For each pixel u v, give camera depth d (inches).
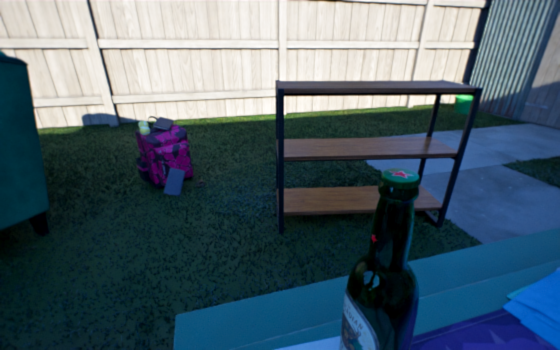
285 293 29.13
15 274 53.45
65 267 55.69
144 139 78.62
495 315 13.63
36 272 54.39
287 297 28.67
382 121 160.63
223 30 144.88
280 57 155.56
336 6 155.47
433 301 14.48
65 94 137.65
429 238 64.66
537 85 153.15
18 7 119.71
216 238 64.19
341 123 155.80
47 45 126.25
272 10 147.85
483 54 181.28
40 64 129.73
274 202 77.84
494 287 15.33
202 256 58.67
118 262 57.03
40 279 52.85
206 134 136.05
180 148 82.90
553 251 35.28
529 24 154.35
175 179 81.83
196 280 52.86
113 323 44.71
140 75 142.81
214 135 134.68
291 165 102.47
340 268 55.90
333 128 146.92
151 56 141.16
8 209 56.16
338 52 166.47
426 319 13.53
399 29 171.14
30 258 57.20
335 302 28.16
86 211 73.96
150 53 140.51
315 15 154.83
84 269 54.49
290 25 153.36
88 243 62.14
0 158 53.72
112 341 42.03
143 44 136.23
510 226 69.10
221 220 69.73
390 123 154.58
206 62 148.85
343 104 181.53
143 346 41.09
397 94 55.31
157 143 80.07
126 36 134.87
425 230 66.44
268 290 50.36
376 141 67.29
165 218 71.31
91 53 131.01
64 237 64.17
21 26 122.48
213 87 155.00
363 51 171.05
